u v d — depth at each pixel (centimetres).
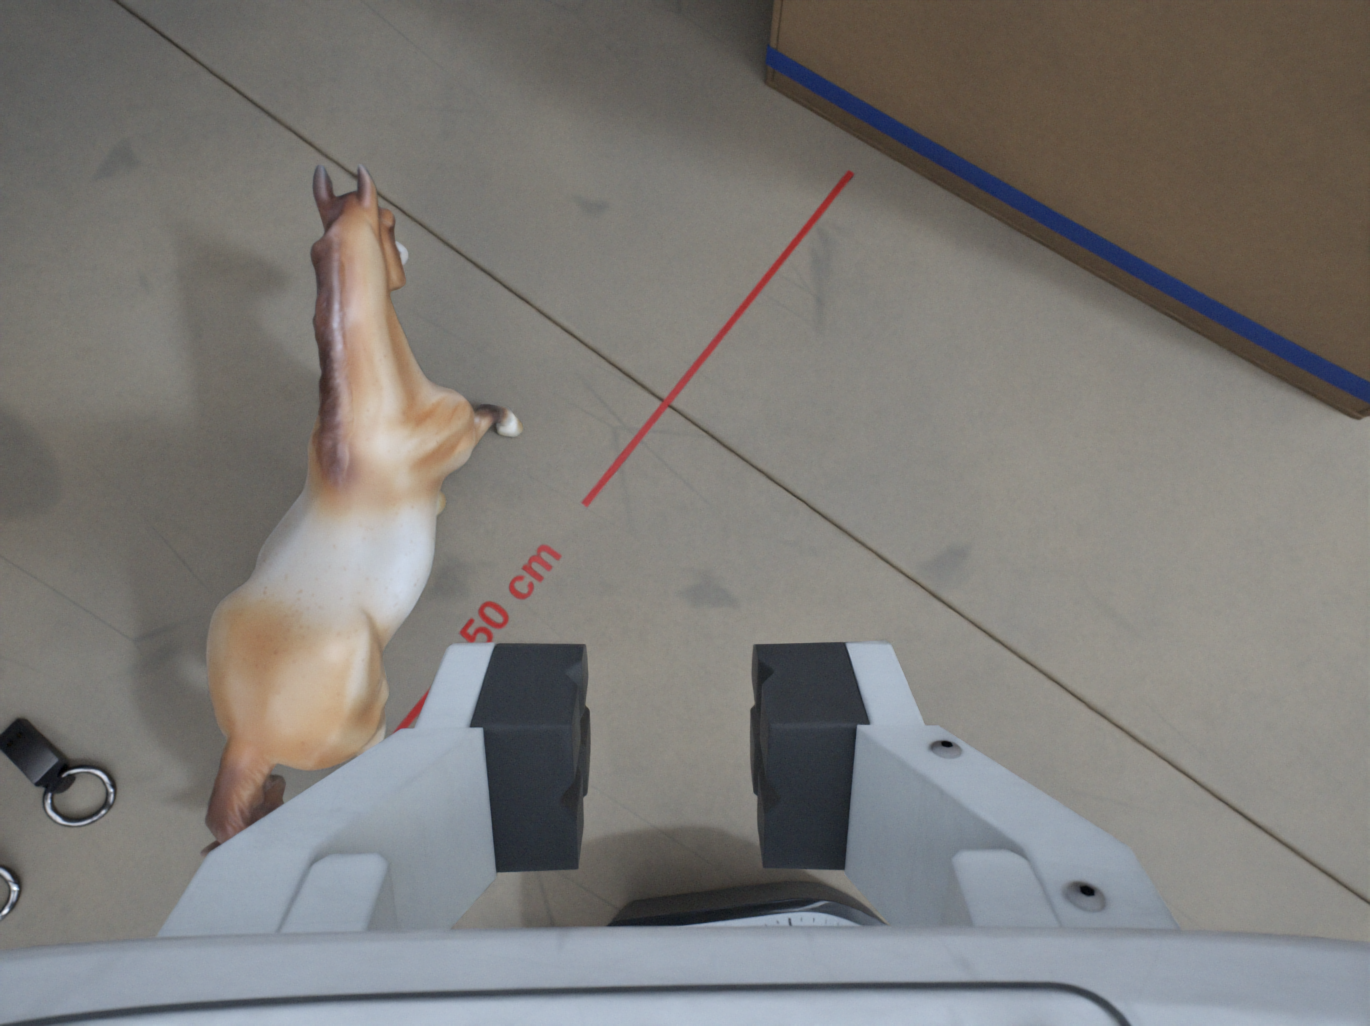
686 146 45.7
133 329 44.6
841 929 5.8
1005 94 37.6
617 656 41.1
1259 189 34.5
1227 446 42.2
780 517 42.1
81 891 39.8
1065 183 39.8
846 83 42.6
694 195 45.2
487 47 47.0
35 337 44.6
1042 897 6.9
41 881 40.0
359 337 29.0
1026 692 40.3
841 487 42.3
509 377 43.7
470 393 43.6
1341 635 40.5
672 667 40.9
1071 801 39.5
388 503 30.7
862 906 36.4
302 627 28.9
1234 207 35.8
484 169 45.8
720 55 46.6
